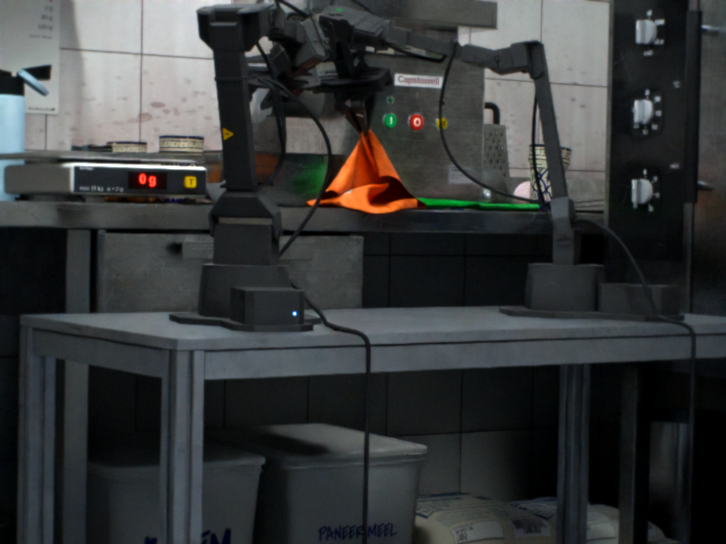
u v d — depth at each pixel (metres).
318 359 2.289
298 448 3.178
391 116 3.357
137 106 3.496
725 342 2.721
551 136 2.824
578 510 3.156
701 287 2.970
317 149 3.398
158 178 2.813
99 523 2.953
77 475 2.724
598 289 2.775
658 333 2.635
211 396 3.609
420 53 3.487
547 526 3.411
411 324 2.523
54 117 3.404
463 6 3.406
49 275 2.883
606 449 4.170
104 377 3.482
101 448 3.125
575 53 4.074
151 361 2.226
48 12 3.388
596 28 4.103
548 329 2.511
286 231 3.138
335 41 2.915
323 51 2.684
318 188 3.249
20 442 2.559
